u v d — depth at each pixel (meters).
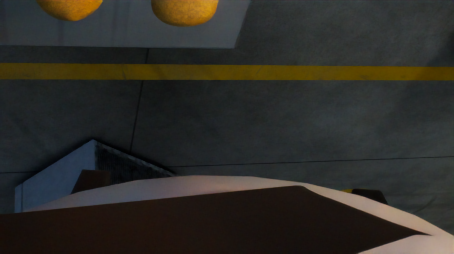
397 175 2.937
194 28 0.505
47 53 1.796
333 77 2.142
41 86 1.922
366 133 2.529
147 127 2.221
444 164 2.917
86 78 1.924
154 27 0.496
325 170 2.763
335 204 0.055
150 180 0.061
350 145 2.597
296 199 0.054
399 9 1.886
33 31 0.477
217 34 0.516
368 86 2.229
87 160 2.174
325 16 1.858
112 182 2.217
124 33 0.496
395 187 3.057
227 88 2.095
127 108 2.099
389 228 0.052
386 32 1.974
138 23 0.489
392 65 2.139
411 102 2.375
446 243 0.056
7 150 2.200
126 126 2.193
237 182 0.058
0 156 2.226
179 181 0.059
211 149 2.433
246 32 1.861
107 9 0.470
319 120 2.378
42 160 2.297
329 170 2.769
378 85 2.234
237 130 2.342
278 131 2.399
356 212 0.054
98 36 0.494
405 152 2.739
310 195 0.056
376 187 3.018
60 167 2.260
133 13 0.479
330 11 1.842
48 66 1.845
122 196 0.056
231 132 2.347
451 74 2.250
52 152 2.261
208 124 2.271
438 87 2.313
